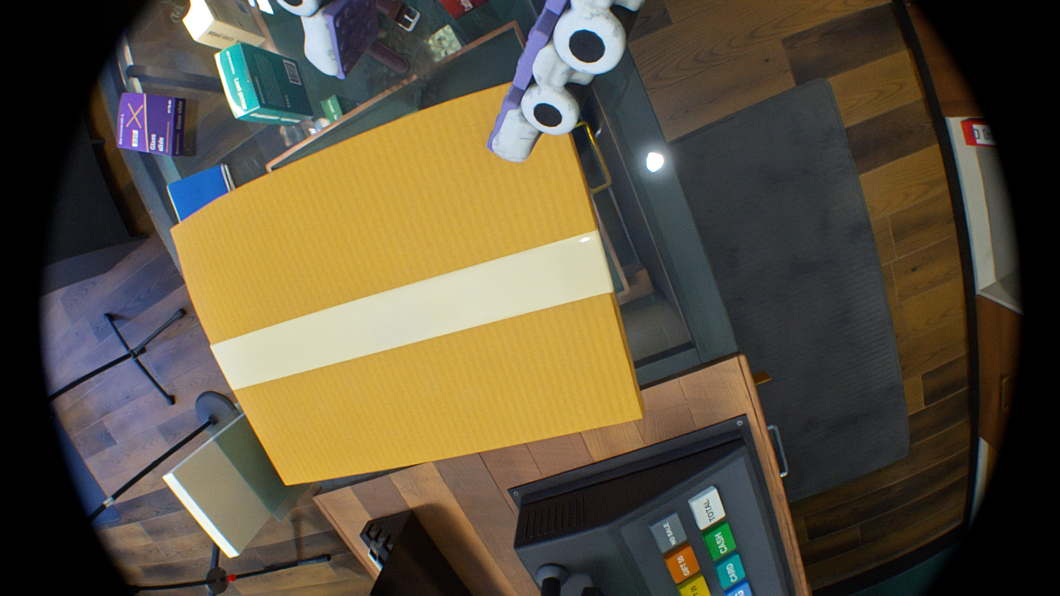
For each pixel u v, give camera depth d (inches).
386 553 21.08
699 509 18.06
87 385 72.83
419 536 22.77
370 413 13.46
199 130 55.14
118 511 84.40
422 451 13.69
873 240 50.77
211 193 18.19
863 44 44.18
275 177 11.39
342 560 77.89
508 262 11.51
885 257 51.44
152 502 80.63
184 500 13.47
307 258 12.06
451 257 11.65
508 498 22.25
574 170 10.63
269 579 82.97
